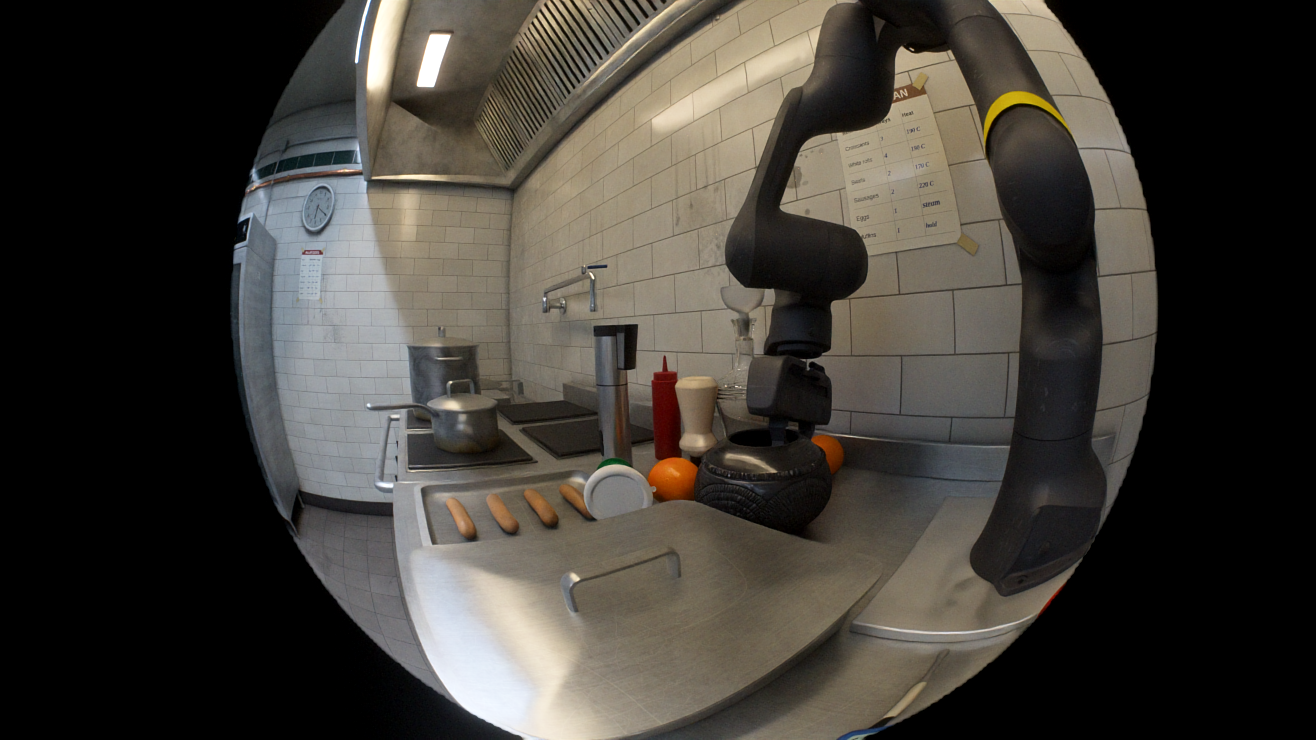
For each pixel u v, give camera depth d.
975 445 0.481
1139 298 0.215
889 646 0.185
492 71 1.665
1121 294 0.267
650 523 0.365
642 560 0.245
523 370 2.154
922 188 0.578
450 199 2.147
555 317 1.743
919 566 0.282
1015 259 0.455
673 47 1.112
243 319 0.598
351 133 1.592
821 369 0.615
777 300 0.577
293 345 1.329
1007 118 0.202
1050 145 0.152
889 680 0.135
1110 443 0.239
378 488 0.513
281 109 0.756
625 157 1.301
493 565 0.247
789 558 0.281
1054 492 0.177
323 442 1.409
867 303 0.671
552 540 0.315
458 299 2.179
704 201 0.999
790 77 0.780
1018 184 0.184
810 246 0.464
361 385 1.696
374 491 1.620
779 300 0.571
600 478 0.476
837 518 0.468
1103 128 0.227
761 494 0.405
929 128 0.553
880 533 0.400
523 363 2.150
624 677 0.138
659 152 1.150
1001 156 0.197
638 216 1.227
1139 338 0.211
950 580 0.235
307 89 0.959
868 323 0.669
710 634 0.187
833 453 0.609
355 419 1.631
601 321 1.402
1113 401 0.266
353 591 0.636
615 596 0.232
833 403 0.720
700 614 0.211
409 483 0.512
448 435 0.734
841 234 0.475
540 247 1.924
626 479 0.486
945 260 0.555
